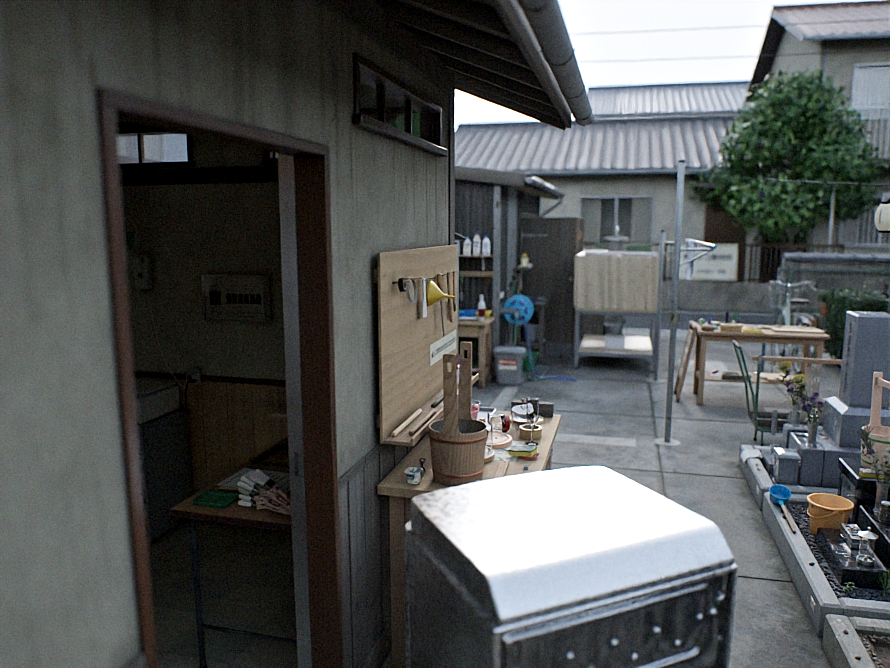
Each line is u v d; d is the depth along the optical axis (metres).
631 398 7.219
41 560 1.110
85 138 1.168
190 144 3.904
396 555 2.712
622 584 1.702
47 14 1.075
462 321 7.573
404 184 2.868
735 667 2.790
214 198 3.927
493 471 2.807
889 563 3.218
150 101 1.307
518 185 7.608
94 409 1.216
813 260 10.454
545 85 2.566
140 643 1.354
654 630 1.778
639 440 5.803
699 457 5.368
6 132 1.014
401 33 2.717
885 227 4.656
